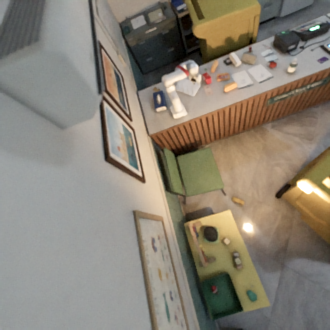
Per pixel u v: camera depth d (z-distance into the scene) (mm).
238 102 1897
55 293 427
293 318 1696
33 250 417
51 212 499
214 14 2085
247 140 2569
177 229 1699
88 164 749
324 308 1669
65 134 682
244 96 1907
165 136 2164
